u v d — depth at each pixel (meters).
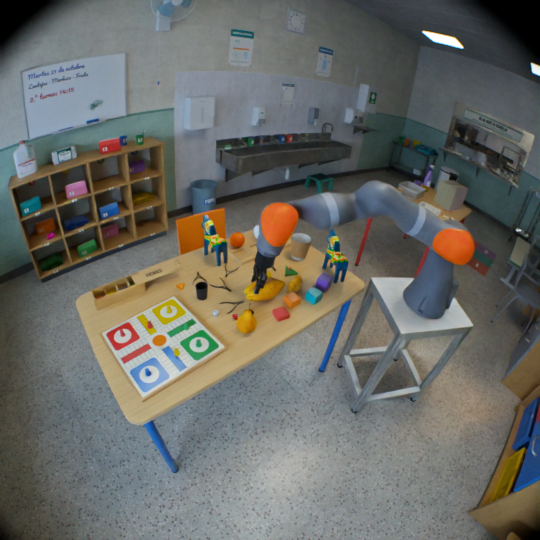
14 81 1.354
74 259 2.388
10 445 1.180
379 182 1.028
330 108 3.783
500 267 3.271
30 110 1.591
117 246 2.588
